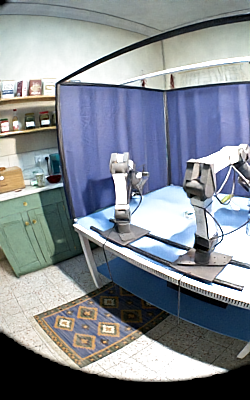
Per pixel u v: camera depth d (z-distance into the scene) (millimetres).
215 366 618
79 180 1329
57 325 959
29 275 1508
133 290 1195
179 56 2852
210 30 2371
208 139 1700
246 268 732
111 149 1509
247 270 720
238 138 1523
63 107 1194
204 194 645
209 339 868
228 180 1646
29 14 1428
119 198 1063
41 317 1004
